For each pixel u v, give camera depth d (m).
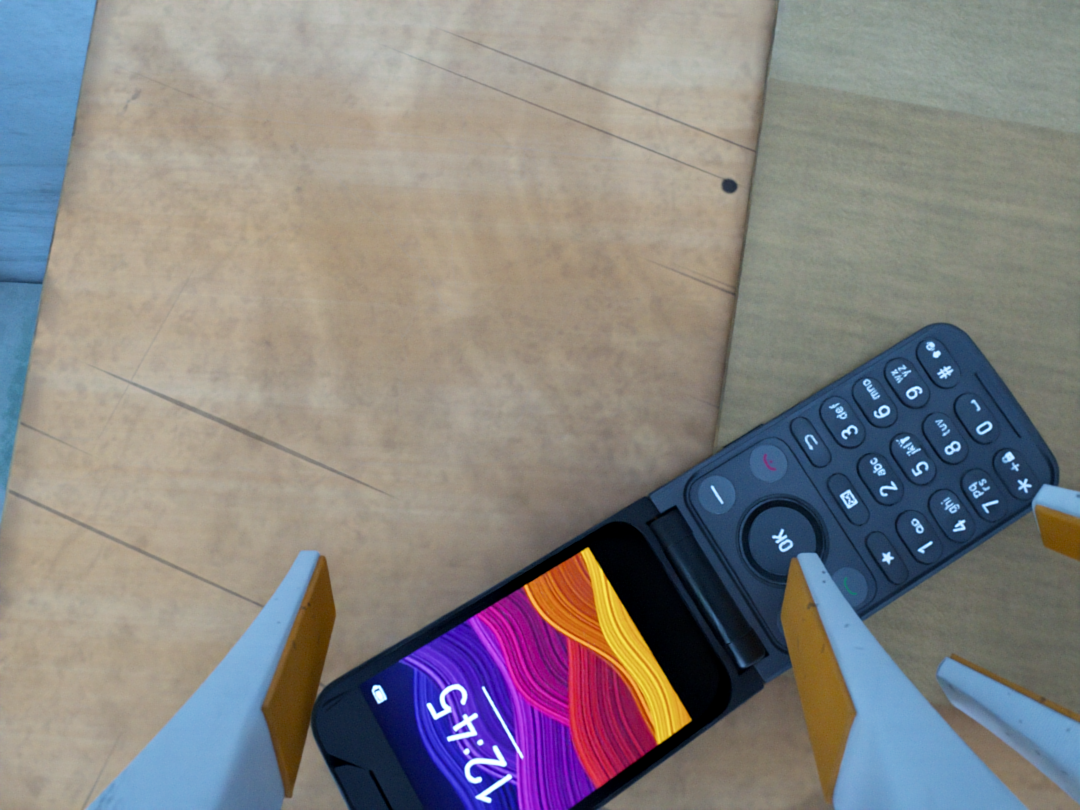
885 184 0.199
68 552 0.184
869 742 0.125
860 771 0.127
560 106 0.207
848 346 0.191
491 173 0.203
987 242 0.197
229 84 0.207
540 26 0.211
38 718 0.177
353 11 0.211
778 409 0.188
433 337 0.195
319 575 0.160
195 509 0.186
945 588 0.181
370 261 0.198
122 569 0.184
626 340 0.195
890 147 0.201
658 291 0.197
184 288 0.196
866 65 0.206
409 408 0.191
